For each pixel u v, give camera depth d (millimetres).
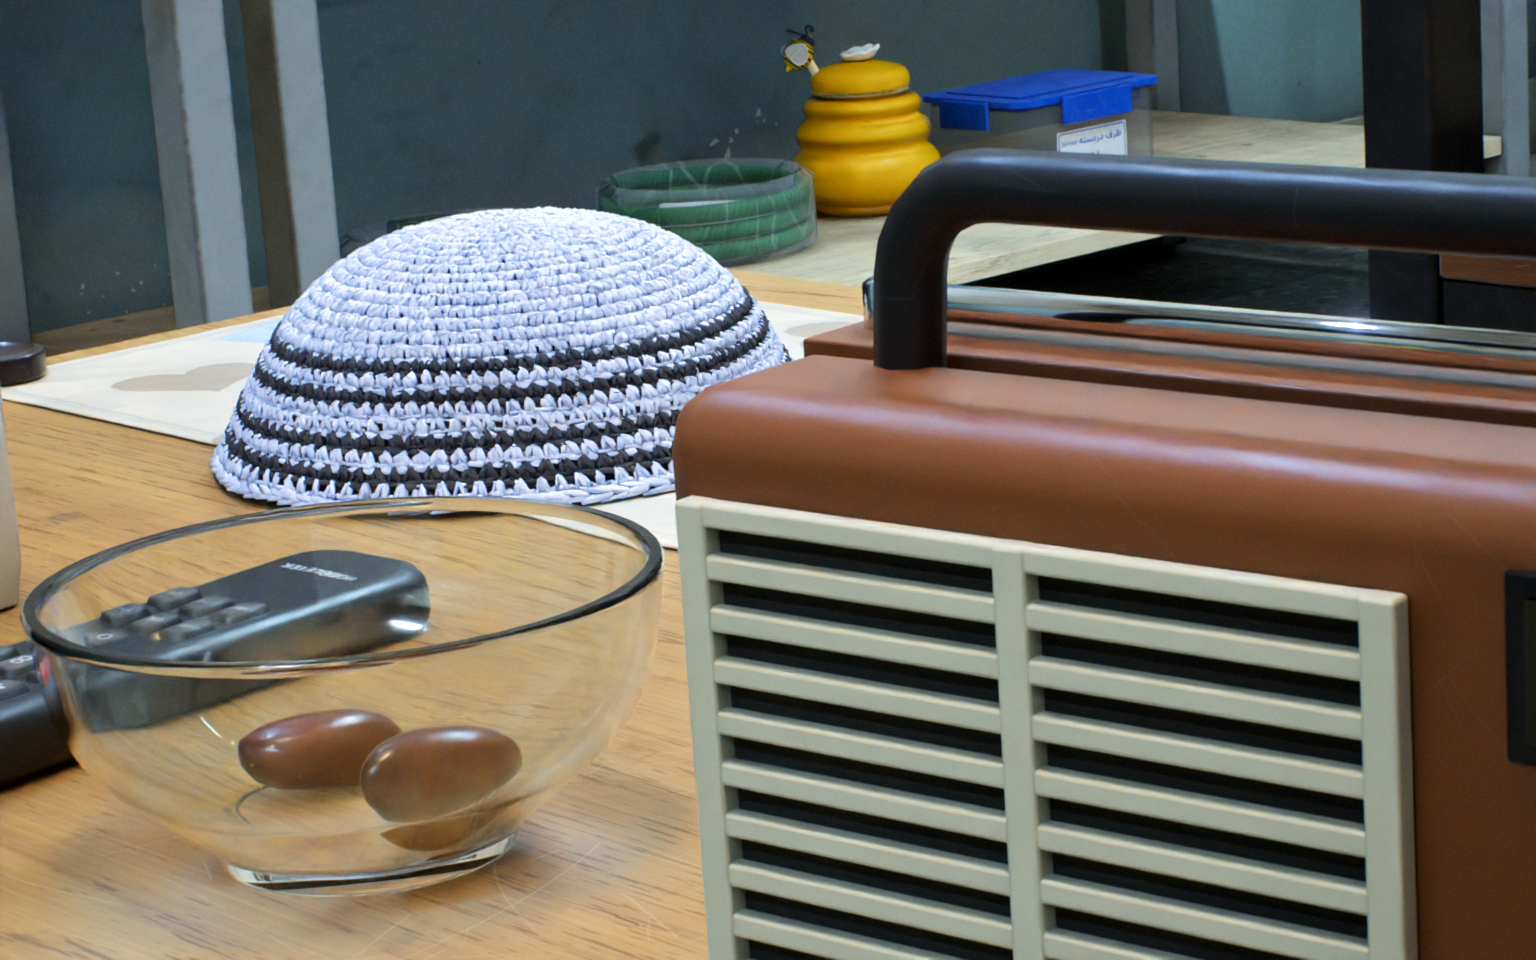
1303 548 428
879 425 470
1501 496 413
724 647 491
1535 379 460
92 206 3093
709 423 487
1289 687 433
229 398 1117
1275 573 432
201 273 2454
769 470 480
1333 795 433
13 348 1175
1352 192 440
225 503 987
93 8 3069
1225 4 4014
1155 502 442
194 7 2422
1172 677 443
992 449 458
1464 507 415
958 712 464
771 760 491
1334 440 436
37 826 727
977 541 456
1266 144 3566
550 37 3396
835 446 473
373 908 668
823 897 486
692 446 489
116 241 3114
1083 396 468
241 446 995
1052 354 495
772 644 486
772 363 1008
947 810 469
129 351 1204
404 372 966
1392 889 426
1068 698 456
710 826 496
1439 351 461
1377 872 427
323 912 667
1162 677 443
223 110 2448
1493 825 420
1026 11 3809
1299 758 433
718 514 483
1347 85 4171
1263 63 4069
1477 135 1455
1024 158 473
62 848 713
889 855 477
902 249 487
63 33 3053
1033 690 456
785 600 483
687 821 703
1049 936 463
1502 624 413
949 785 471
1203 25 3995
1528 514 410
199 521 969
